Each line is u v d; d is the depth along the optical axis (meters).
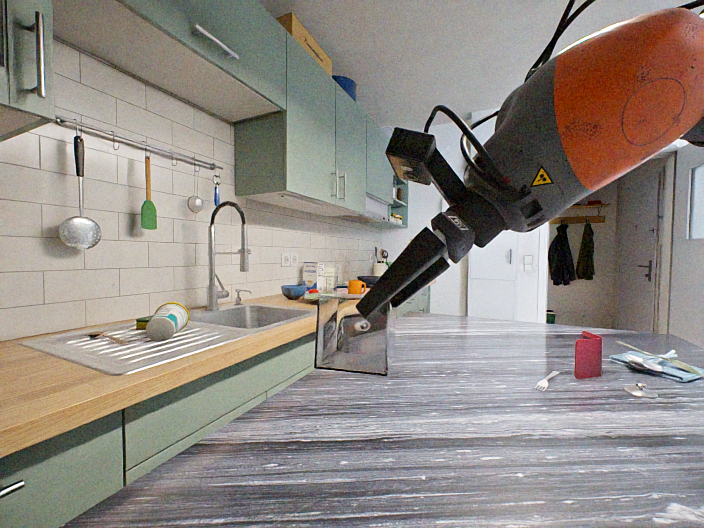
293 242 1.985
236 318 1.371
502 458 0.559
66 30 0.895
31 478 0.477
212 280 1.302
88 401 0.509
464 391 0.833
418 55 2.043
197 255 1.363
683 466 0.541
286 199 1.633
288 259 1.928
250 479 0.502
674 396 0.813
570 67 0.262
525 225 0.292
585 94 0.247
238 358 0.798
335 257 2.488
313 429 0.646
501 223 0.298
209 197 1.412
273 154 1.424
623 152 0.254
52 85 0.669
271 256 1.799
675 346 1.269
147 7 0.841
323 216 2.308
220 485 0.488
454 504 0.455
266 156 1.443
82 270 0.991
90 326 1.010
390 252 3.393
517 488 0.487
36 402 0.497
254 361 0.905
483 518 0.431
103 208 1.039
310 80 1.546
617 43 0.243
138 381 0.581
